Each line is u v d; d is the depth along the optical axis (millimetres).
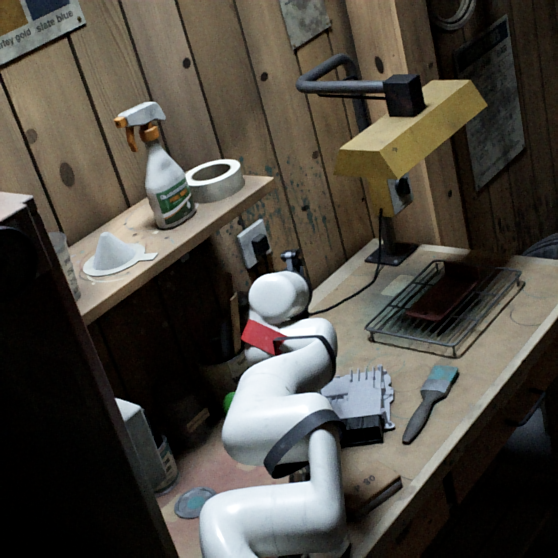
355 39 2293
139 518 1200
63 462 1260
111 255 1601
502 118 2910
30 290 1063
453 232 2512
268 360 1307
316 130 2248
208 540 1098
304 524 1102
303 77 1986
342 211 2366
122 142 1809
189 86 1921
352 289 2235
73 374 1105
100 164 1777
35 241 980
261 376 1264
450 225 2495
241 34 2024
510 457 2856
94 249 1699
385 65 2277
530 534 2279
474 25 2729
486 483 2485
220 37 1970
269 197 2152
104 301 1514
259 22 2053
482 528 2335
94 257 1625
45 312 1068
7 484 1447
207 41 1944
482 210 2905
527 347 1857
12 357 1188
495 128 2885
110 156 1797
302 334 1406
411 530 1642
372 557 1504
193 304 2010
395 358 1939
